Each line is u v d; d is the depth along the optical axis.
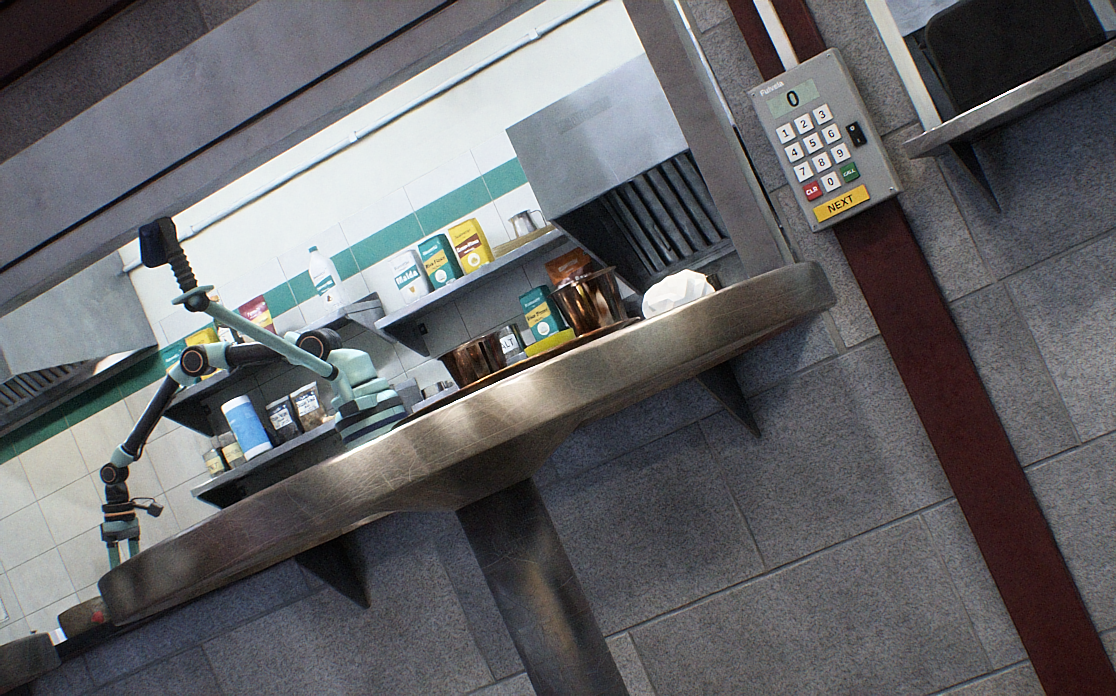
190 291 3.371
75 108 4.041
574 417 1.720
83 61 4.019
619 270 6.400
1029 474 3.317
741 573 3.556
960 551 3.383
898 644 3.449
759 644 3.558
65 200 4.043
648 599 3.639
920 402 3.349
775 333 1.914
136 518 4.009
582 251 6.674
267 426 7.402
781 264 3.423
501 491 1.733
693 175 6.292
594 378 1.445
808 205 3.346
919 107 3.359
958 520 3.378
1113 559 3.275
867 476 3.436
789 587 3.521
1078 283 3.244
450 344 7.037
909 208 3.347
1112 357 3.236
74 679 4.226
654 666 3.651
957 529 3.381
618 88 5.959
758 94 3.359
